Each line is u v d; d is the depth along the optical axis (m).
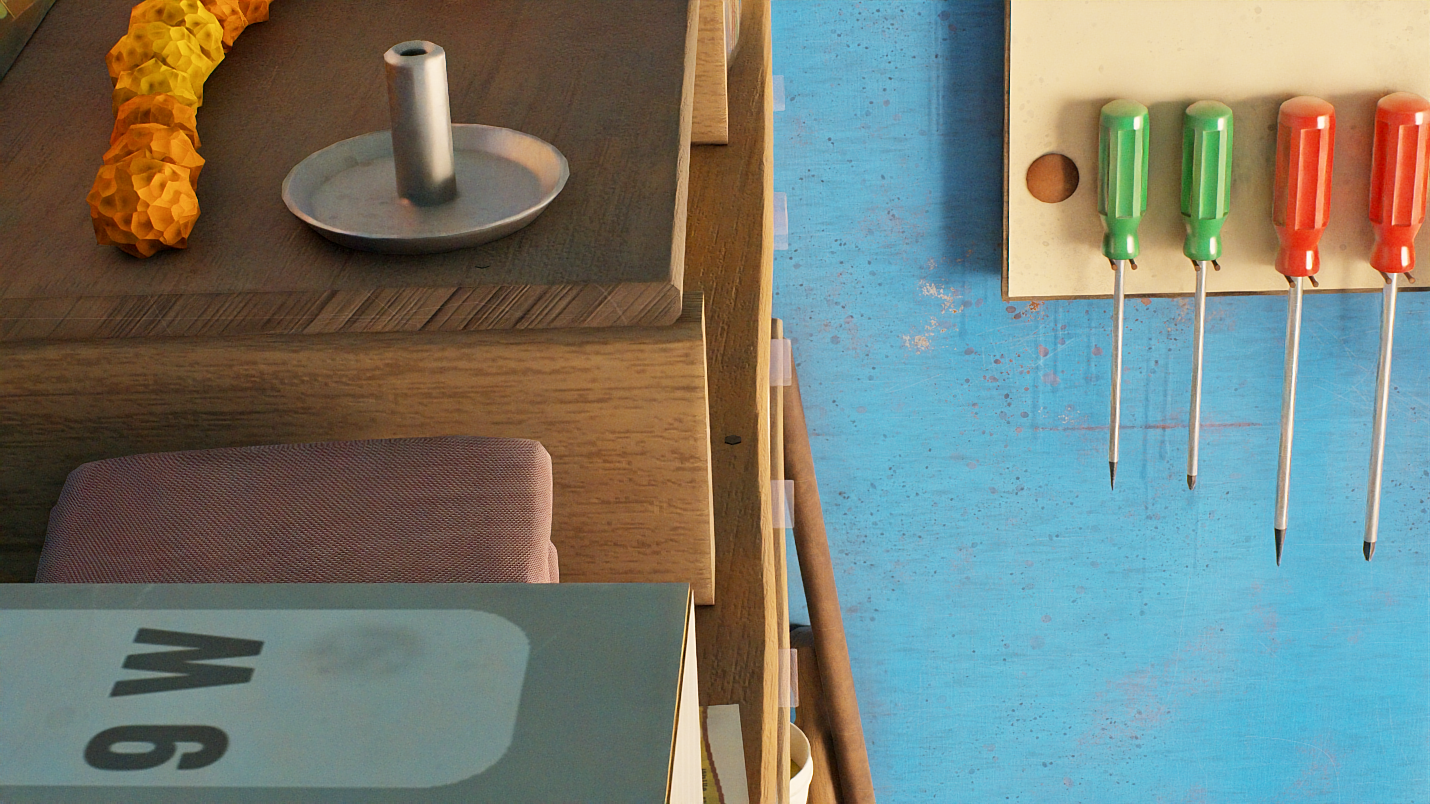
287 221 0.662
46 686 0.344
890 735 1.882
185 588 0.364
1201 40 1.613
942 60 1.659
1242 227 1.666
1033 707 1.869
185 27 0.736
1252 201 1.659
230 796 0.321
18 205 0.677
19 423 0.645
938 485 1.792
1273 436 1.771
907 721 1.877
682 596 0.358
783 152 1.688
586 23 0.779
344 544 0.585
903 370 1.755
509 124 0.712
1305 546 1.807
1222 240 1.671
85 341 0.636
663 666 0.343
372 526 0.592
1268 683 1.857
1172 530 1.804
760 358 0.789
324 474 0.612
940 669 1.857
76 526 0.595
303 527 0.592
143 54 0.716
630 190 0.671
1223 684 1.858
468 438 0.625
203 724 0.335
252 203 0.672
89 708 0.339
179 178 0.641
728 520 0.706
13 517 0.657
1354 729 1.872
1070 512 1.799
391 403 0.640
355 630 0.353
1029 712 1.871
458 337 0.633
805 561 1.773
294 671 0.345
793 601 1.835
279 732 0.333
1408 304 1.726
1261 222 1.665
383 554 0.581
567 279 0.626
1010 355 1.748
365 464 0.615
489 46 0.765
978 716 1.874
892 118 1.677
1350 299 1.725
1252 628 1.837
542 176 0.673
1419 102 1.598
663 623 0.352
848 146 1.686
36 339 0.633
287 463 0.616
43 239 0.658
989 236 1.711
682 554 0.658
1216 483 1.787
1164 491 1.791
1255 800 1.901
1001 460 1.783
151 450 0.647
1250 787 1.896
